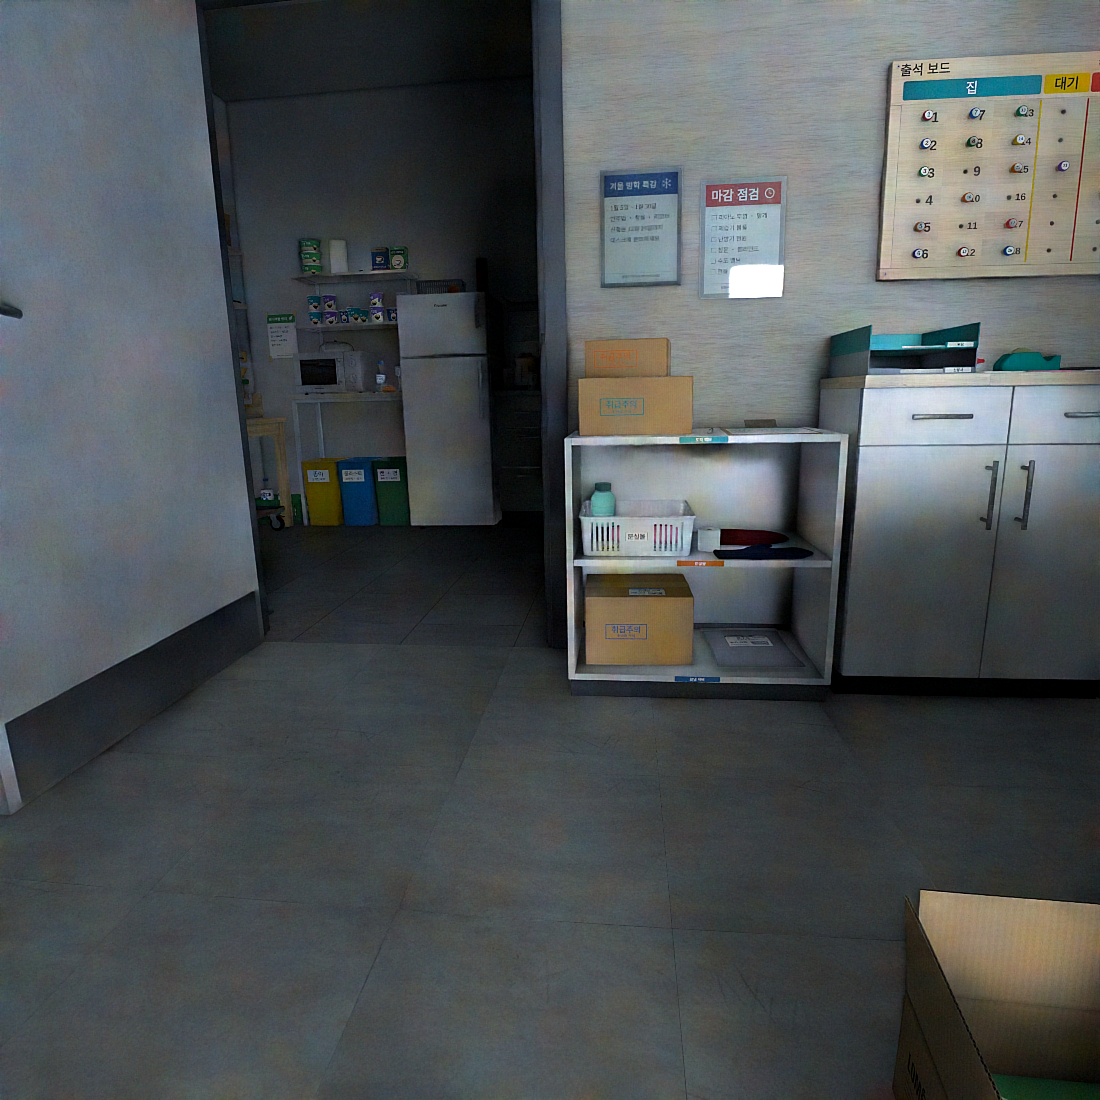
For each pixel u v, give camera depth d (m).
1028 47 1.774
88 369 1.602
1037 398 1.609
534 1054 0.868
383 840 1.308
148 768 1.584
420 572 3.349
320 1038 0.895
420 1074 0.844
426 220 4.562
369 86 4.386
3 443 1.378
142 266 1.781
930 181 1.844
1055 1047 0.754
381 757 1.616
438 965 1.012
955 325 1.944
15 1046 0.884
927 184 1.847
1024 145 1.798
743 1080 0.826
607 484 2.012
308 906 1.137
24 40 1.406
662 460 2.115
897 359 1.951
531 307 4.601
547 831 1.325
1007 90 1.775
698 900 1.131
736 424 2.076
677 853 1.250
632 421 1.807
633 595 1.907
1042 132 1.787
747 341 2.020
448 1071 0.847
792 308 1.986
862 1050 0.858
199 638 2.035
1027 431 1.628
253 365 4.916
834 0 1.803
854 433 1.715
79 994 0.966
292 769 1.570
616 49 1.891
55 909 1.135
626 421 1.808
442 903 1.139
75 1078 0.840
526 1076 0.839
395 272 4.413
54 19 1.481
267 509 4.452
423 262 4.624
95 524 1.628
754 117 1.888
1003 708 1.776
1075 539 1.668
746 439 1.697
